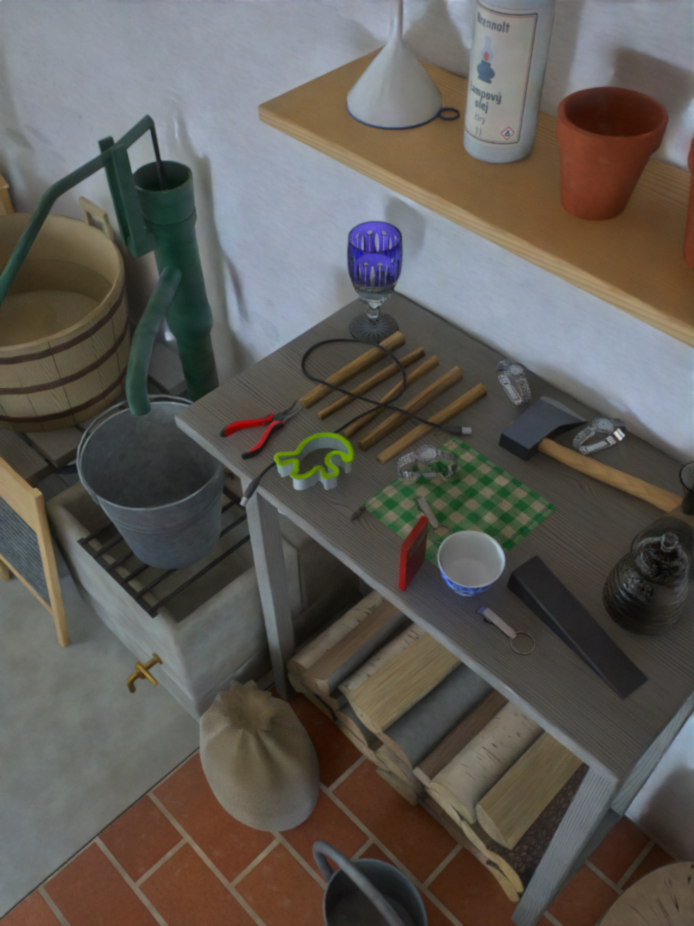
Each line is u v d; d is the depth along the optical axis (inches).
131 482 77.74
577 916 73.46
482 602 43.78
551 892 62.81
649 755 66.40
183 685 79.22
